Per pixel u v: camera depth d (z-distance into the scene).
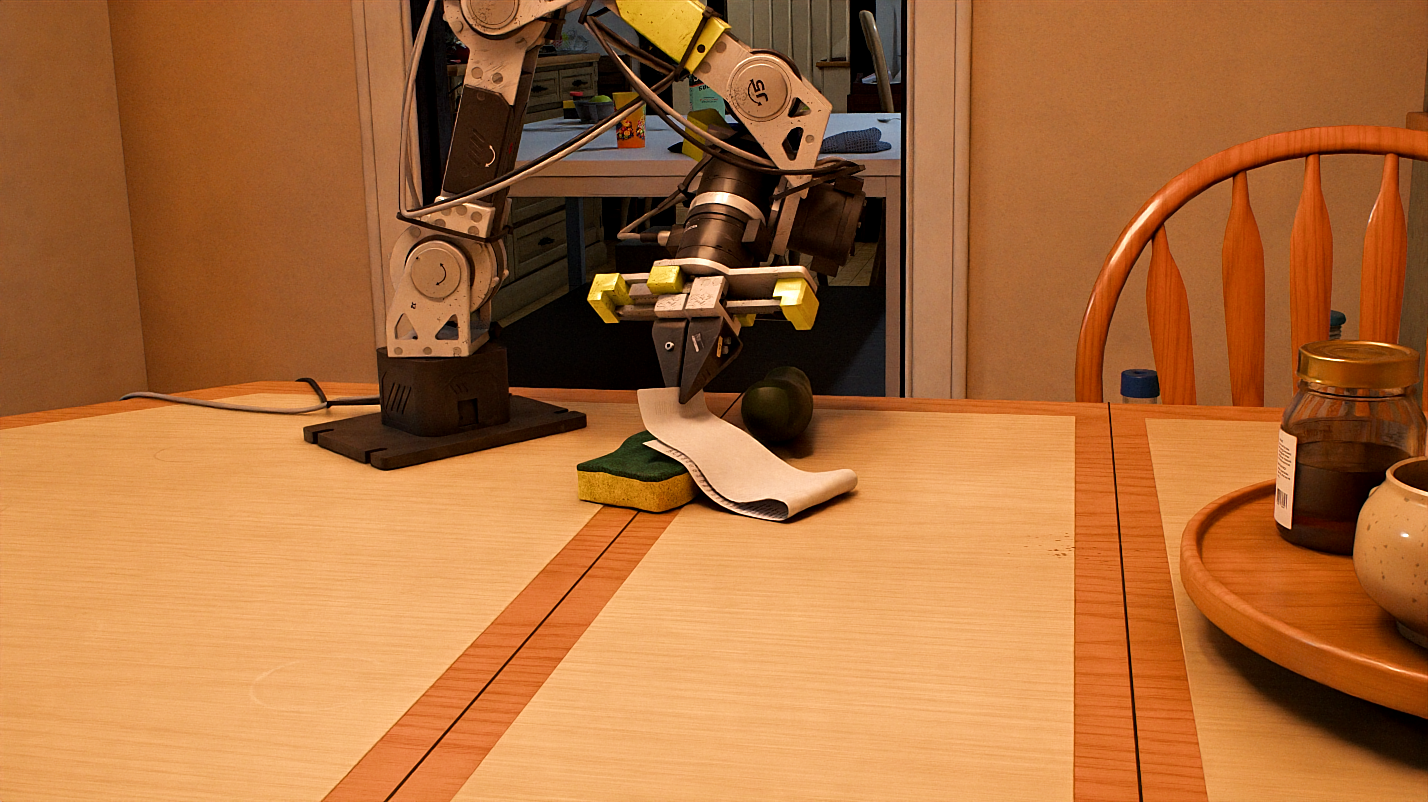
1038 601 0.869
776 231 1.166
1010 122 2.813
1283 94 2.709
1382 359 0.799
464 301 1.190
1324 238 1.597
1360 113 2.690
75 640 0.845
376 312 3.125
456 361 1.204
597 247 7.182
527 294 6.254
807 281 1.113
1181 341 1.612
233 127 3.122
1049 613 0.851
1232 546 0.836
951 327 2.898
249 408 1.338
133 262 3.150
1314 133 1.593
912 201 2.866
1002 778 0.669
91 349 3.022
